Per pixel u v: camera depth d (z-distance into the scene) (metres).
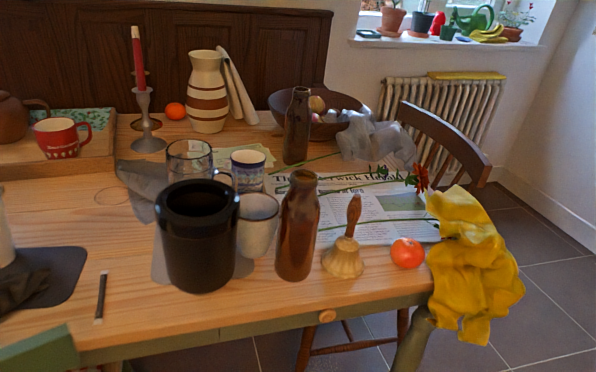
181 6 1.494
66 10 1.410
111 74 1.570
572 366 1.452
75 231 0.741
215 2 1.571
